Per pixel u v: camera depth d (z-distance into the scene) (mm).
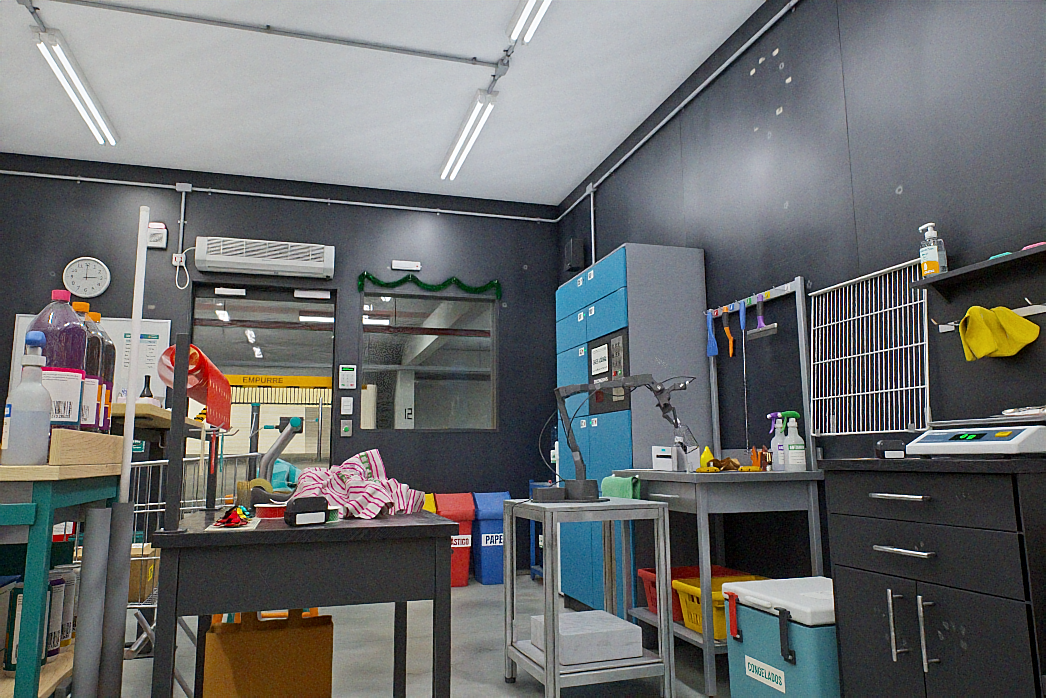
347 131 4511
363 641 3463
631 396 3435
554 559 2473
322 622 1709
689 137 3866
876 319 2554
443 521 1336
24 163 4791
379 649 3315
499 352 5552
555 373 5659
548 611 2439
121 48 3578
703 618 2575
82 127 4421
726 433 3429
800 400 2928
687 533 3413
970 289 2175
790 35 3074
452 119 4365
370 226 5406
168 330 4876
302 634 1597
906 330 2425
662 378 3498
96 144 4661
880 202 2555
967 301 2183
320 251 5096
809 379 2840
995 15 2149
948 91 2298
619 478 3138
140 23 3374
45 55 3516
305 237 5254
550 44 3580
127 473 1531
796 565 2916
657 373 3494
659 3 3264
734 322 3398
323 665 1599
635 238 4460
